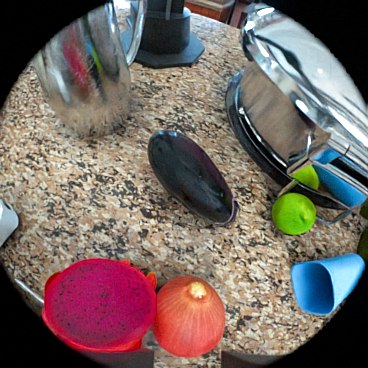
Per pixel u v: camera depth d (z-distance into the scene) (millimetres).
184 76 346
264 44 178
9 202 200
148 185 240
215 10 1812
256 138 300
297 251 233
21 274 171
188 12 319
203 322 124
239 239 228
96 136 254
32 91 280
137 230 214
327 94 146
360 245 241
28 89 281
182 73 349
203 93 332
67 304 113
